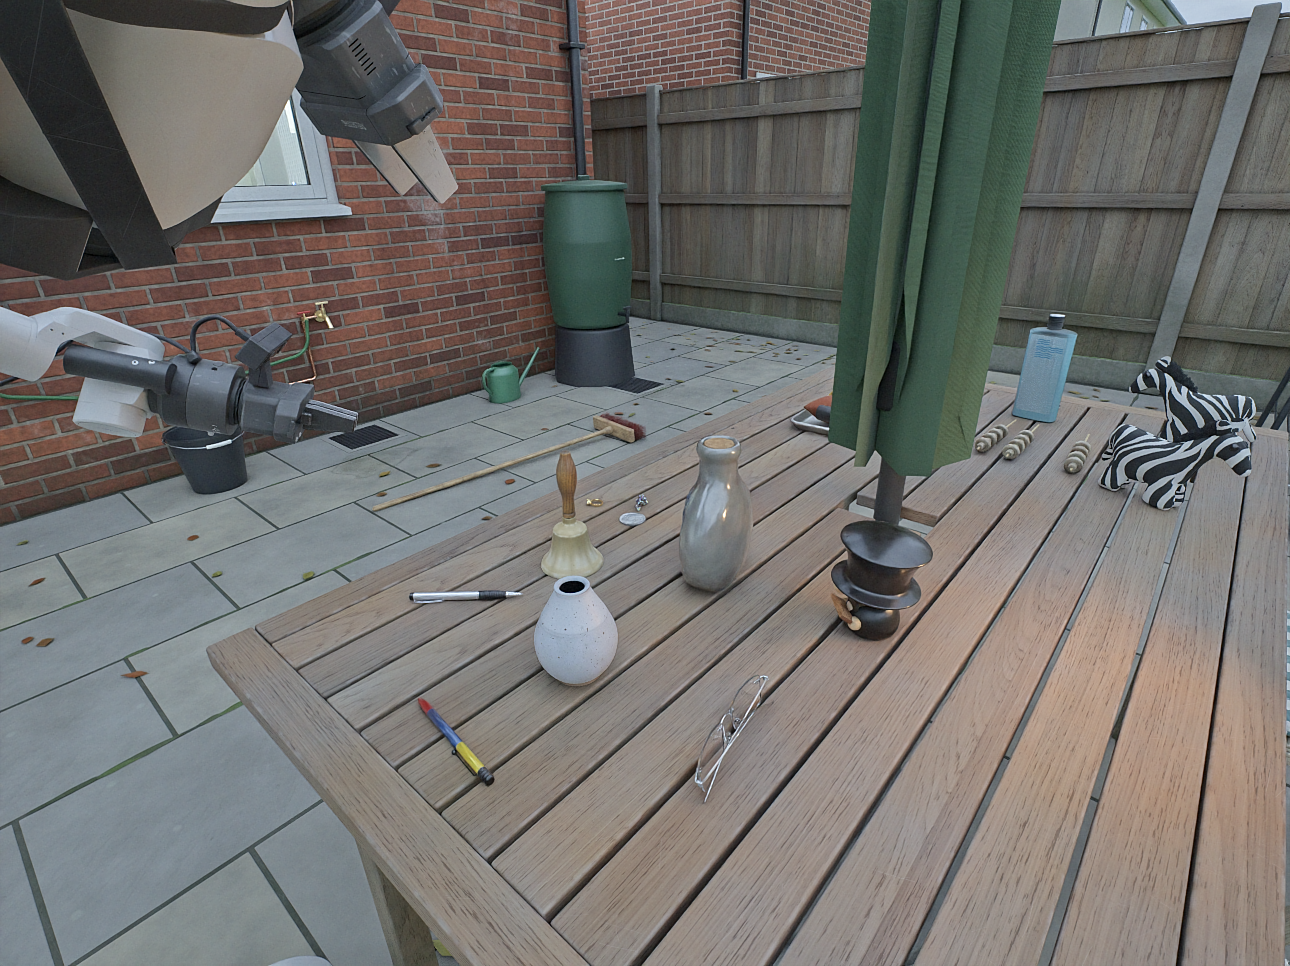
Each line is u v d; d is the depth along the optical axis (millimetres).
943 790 545
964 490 1057
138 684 1768
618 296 4026
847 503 1051
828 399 1307
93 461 2791
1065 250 3888
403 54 434
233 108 224
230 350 3067
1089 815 1351
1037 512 979
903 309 852
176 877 1272
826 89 4469
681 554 779
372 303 3511
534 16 3782
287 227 3112
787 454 1201
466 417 3695
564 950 438
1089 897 463
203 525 2586
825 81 4457
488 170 3818
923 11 705
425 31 3351
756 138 4913
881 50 778
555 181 4190
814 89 4521
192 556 2371
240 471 2899
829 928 448
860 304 900
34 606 2109
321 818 1383
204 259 2899
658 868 489
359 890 1240
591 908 463
